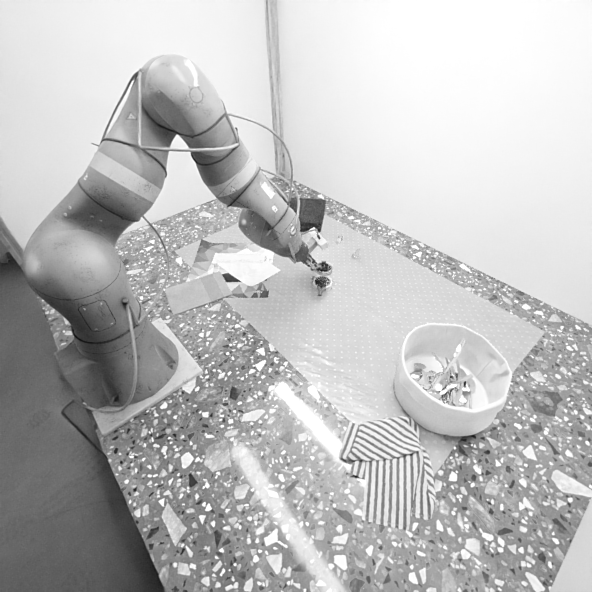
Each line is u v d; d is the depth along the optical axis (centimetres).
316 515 70.5
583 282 103.4
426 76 110.0
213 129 68.0
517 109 95.7
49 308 116.7
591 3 76.2
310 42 137.7
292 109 163.3
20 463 147.2
